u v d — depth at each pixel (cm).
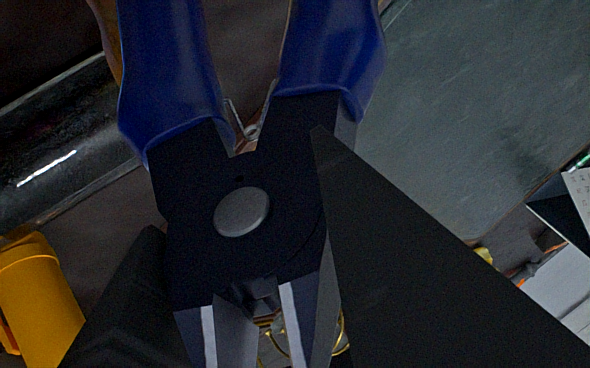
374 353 6.0
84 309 65.9
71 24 39.5
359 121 10.6
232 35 47.2
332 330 8.7
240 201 9.3
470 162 84.0
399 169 74.6
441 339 5.8
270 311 9.2
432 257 6.4
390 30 53.5
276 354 109.3
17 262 49.8
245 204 9.3
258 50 49.9
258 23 47.7
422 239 6.7
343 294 6.7
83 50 41.5
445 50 60.2
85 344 8.6
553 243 137.9
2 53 38.6
